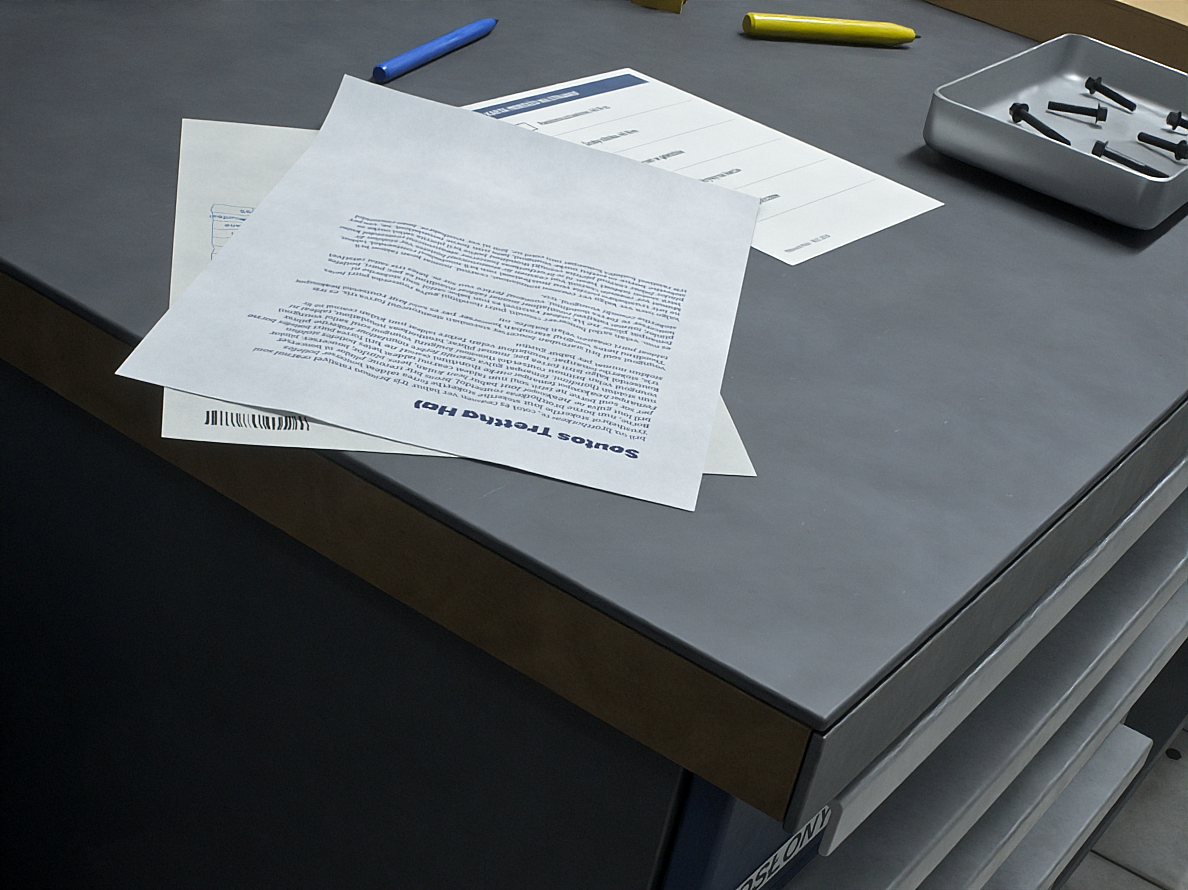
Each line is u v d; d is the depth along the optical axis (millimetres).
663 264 818
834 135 1018
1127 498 788
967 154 988
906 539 654
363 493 636
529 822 672
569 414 685
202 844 800
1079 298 880
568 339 737
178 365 665
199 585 739
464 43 1032
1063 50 1167
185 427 630
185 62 940
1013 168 976
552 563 600
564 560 603
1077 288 891
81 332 699
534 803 668
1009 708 853
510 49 1047
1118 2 1244
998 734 834
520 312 751
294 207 801
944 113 987
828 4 1261
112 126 850
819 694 564
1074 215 981
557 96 989
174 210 781
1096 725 1009
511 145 891
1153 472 814
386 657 688
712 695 576
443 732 683
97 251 735
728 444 689
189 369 664
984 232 932
